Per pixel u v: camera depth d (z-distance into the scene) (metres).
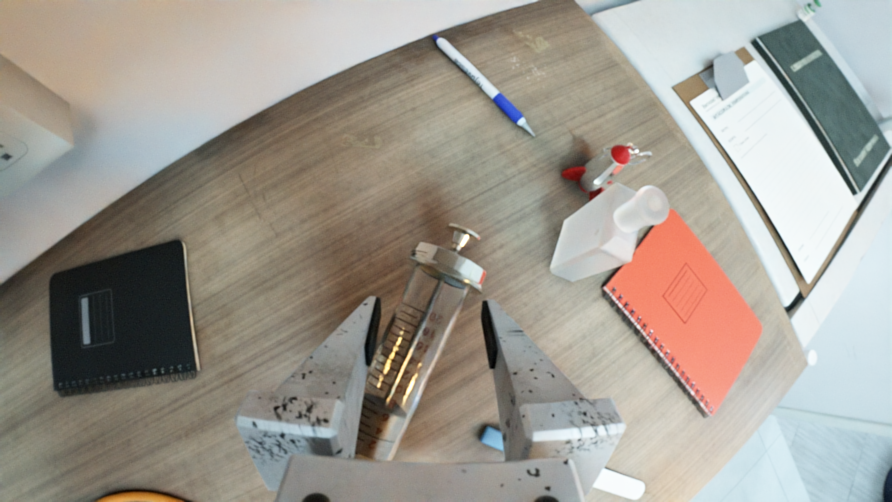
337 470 0.067
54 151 0.173
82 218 0.284
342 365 0.105
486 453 0.273
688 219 0.339
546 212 0.327
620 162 0.267
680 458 0.280
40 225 0.250
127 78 0.207
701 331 0.305
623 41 0.417
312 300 0.292
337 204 0.313
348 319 0.132
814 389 0.894
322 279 0.297
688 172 0.353
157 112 0.252
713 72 0.419
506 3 0.379
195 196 0.304
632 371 0.298
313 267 0.298
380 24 0.318
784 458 1.125
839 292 0.366
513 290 0.308
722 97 0.404
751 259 0.336
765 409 0.297
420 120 0.339
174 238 0.293
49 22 0.139
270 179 0.313
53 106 0.169
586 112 0.358
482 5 0.364
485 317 0.144
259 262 0.295
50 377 0.246
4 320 0.251
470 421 0.279
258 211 0.306
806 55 0.450
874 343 0.662
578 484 0.066
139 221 0.293
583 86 0.366
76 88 0.183
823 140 0.415
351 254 0.304
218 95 0.281
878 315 0.635
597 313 0.308
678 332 0.303
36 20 0.133
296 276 0.295
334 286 0.296
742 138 0.392
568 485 0.066
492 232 0.318
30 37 0.137
